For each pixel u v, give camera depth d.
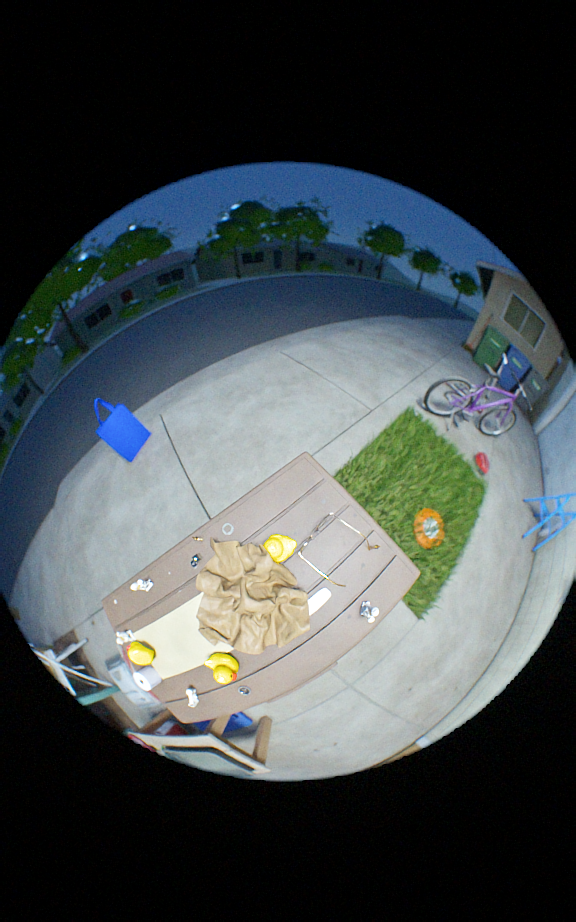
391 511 0.989
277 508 0.467
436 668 0.459
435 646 0.554
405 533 0.910
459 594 0.689
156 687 0.202
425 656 0.536
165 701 0.180
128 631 0.282
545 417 0.965
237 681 0.256
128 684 0.354
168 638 0.299
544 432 1.059
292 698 0.508
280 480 0.504
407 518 0.962
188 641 0.302
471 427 1.318
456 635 0.548
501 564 0.691
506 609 0.478
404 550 0.869
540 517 0.732
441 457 1.082
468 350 2.506
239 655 0.295
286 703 0.488
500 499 0.941
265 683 0.255
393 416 1.350
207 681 0.247
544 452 1.002
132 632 0.288
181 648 0.289
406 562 0.389
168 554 0.417
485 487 0.956
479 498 0.969
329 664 0.283
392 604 0.338
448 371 1.829
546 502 0.724
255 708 0.463
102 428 0.903
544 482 0.872
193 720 0.155
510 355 1.326
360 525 0.437
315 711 0.444
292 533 0.436
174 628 0.315
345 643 0.303
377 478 1.061
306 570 0.394
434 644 0.564
